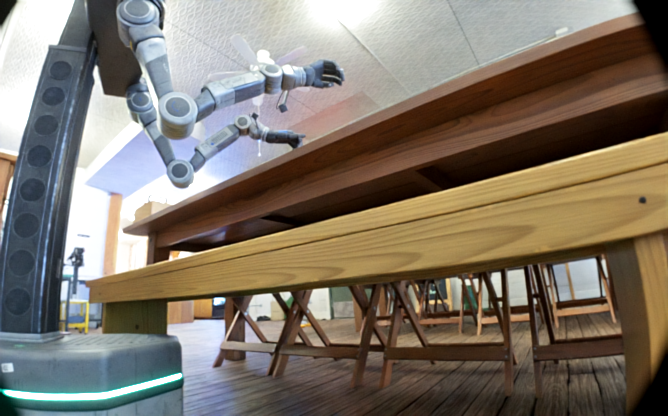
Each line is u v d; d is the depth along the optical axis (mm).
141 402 588
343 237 514
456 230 408
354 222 505
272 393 1123
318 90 4660
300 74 936
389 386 1108
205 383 1308
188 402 1032
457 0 3243
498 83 651
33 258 652
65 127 756
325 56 4000
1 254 621
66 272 5767
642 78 540
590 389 762
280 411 920
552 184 348
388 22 3524
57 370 497
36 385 472
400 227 457
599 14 3305
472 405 821
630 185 299
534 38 3784
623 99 563
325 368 1504
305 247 560
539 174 358
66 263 3967
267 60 3701
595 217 316
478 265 637
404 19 3490
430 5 3307
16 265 631
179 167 1097
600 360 1013
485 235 385
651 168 287
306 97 4802
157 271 880
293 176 1077
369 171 912
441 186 1096
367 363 1546
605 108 586
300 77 936
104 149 5738
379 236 475
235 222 1256
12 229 644
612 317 1749
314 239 550
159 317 1308
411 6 3316
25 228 659
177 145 5207
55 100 759
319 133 5853
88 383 514
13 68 3421
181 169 1097
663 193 277
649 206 284
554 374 972
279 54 3906
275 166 991
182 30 3387
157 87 727
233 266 674
